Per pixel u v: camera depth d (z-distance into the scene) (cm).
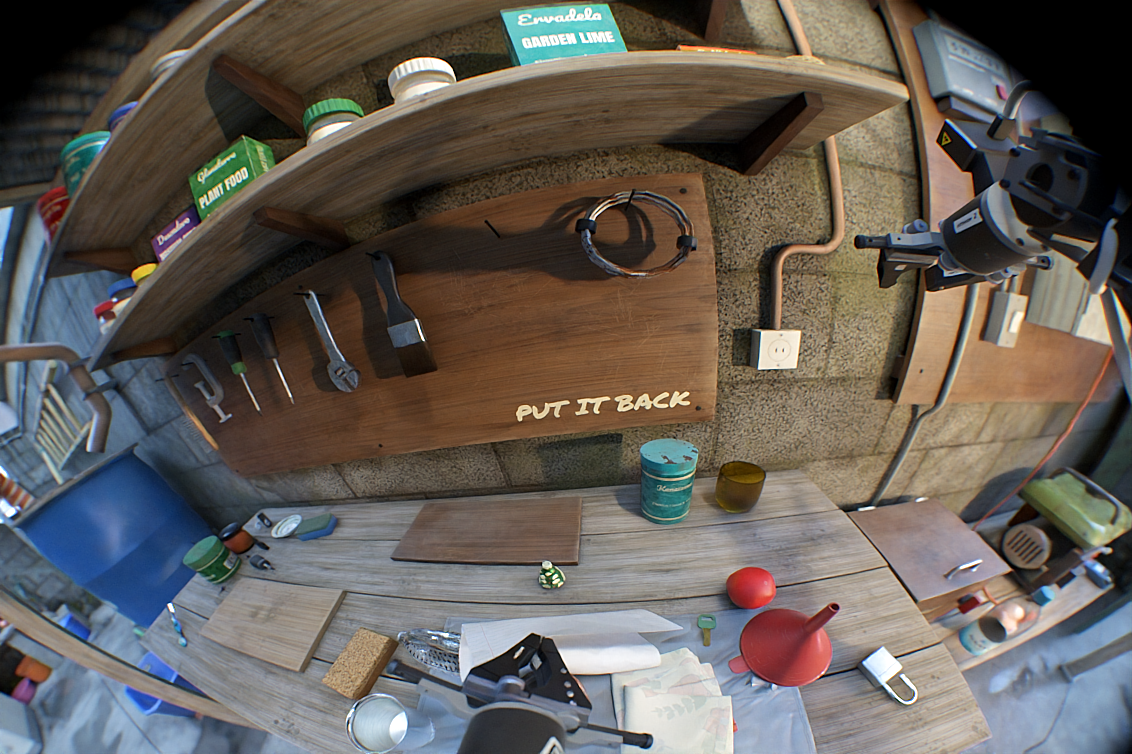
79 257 19.8
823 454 50.2
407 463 64.9
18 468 97.7
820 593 30.5
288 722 26.9
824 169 18.4
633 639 31.7
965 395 30.5
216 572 53.8
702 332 38.5
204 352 47.3
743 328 38.3
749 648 26.8
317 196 22.8
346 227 33.3
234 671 34.1
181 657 35.9
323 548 61.6
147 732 61.5
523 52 9.9
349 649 35.3
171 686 45.4
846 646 23.3
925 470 46.9
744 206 26.0
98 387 50.1
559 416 51.3
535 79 10.5
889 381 37.1
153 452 77.3
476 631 30.0
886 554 41.1
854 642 23.2
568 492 63.3
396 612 43.6
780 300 32.8
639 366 43.6
